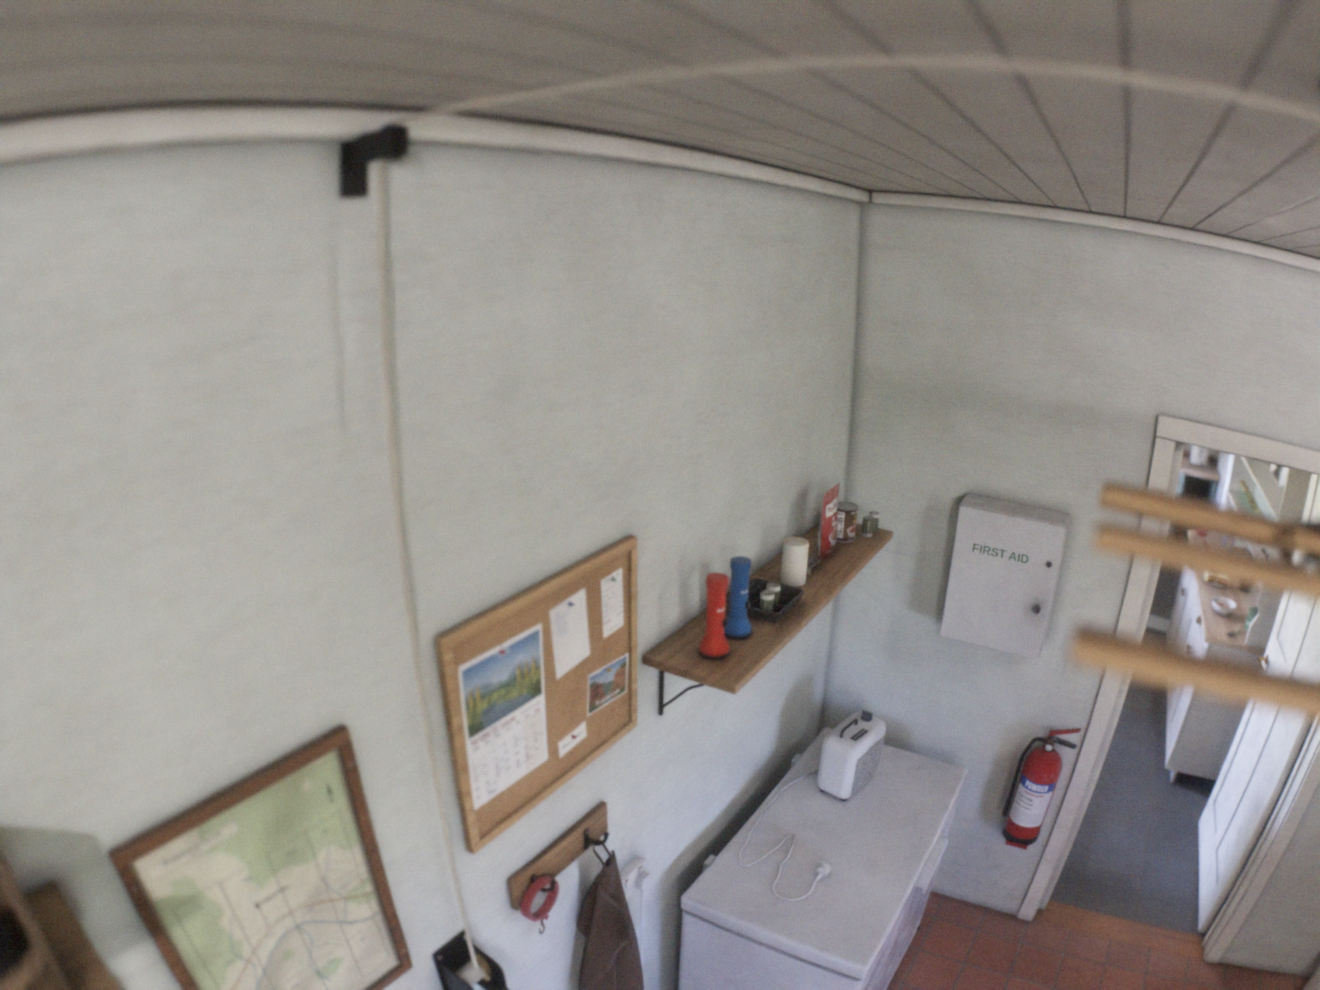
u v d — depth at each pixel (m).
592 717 1.635
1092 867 2.997
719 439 1.893
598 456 1.499
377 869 1.155
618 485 1.574
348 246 0.938
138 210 0.679
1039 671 2.526
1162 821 3.202
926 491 2.602
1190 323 1.941
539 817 1.559
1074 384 2.216
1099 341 2.131
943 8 0.458
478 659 1.300
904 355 2.512
